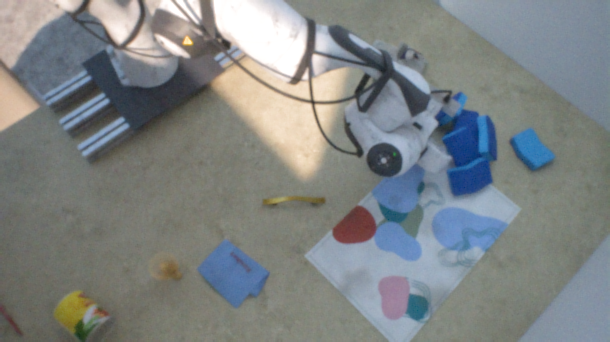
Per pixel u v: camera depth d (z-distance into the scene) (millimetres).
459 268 975
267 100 1182
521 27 1151
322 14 1320
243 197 1058
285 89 1198
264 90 1197
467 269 974
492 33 1240
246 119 1156
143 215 1038
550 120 1150
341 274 971
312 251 995
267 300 950
